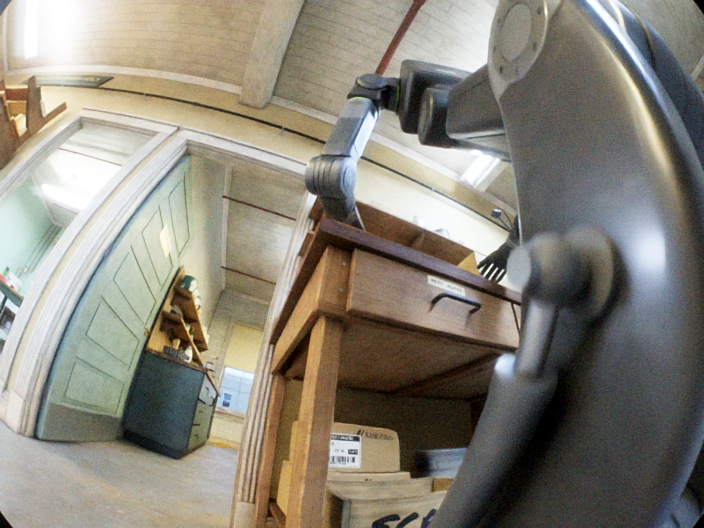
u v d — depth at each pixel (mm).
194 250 2825
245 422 873
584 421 56
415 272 559
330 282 483
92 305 908
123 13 1211
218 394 3370
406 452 1011
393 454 656
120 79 1691
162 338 2236
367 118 594
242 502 641
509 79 113
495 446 70
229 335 4909
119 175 1152
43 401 491
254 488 698
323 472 307
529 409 64
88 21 1067
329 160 537
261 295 5506
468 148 404
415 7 1414
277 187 3265
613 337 54
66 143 2384
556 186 88
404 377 844
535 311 71
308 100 2349
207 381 2198
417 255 579
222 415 3973
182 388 1847
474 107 252
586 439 52
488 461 71
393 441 685
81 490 319
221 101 2020
